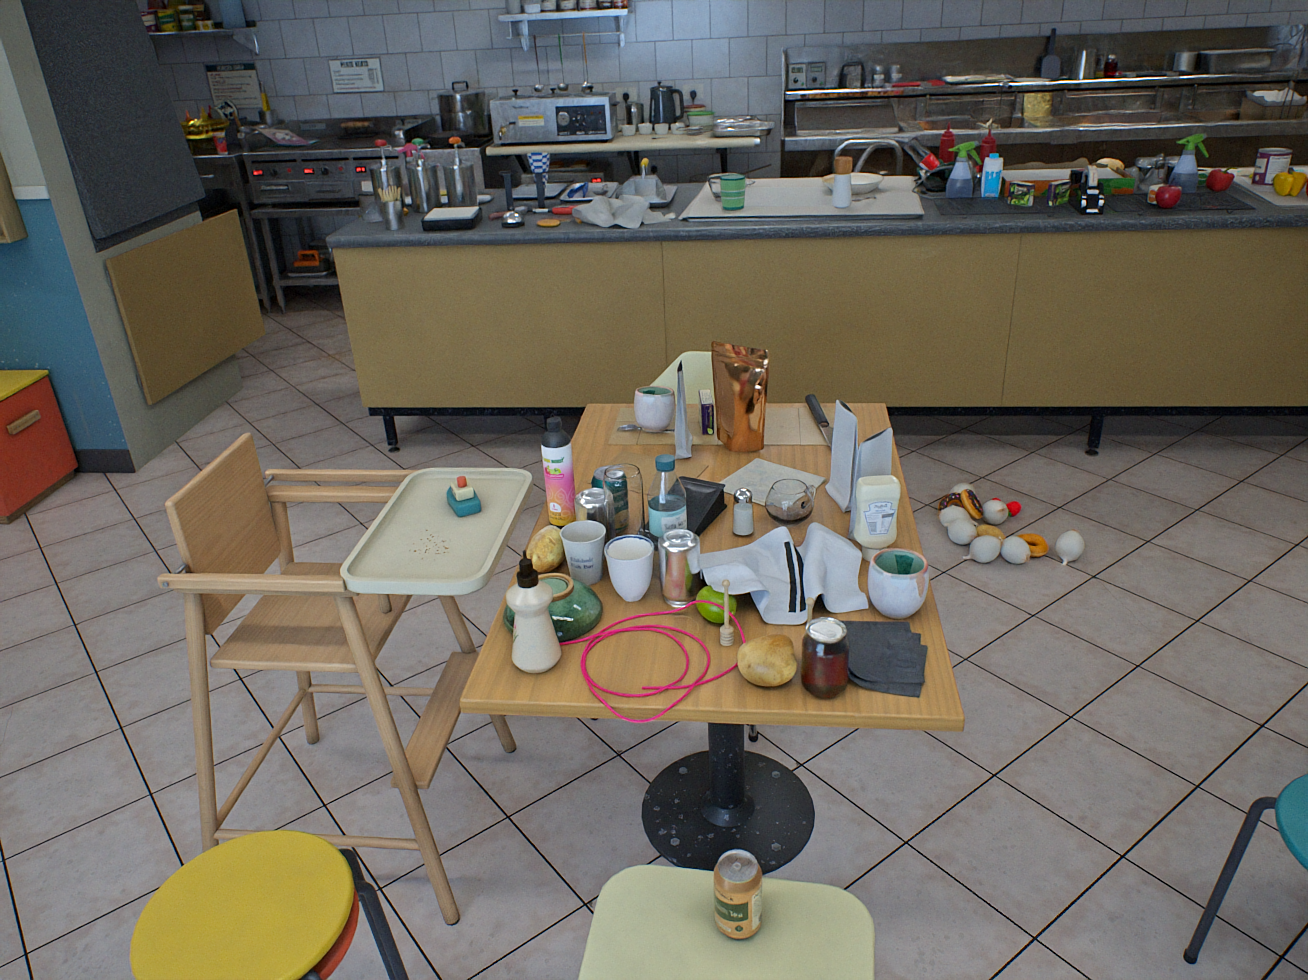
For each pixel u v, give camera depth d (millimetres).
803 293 3457
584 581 1665
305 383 4748
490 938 1930
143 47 4001
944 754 2317
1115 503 3332
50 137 3458
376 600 1984
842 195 3436
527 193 3994
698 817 2164
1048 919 1907
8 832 2242
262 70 5811
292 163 5387
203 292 4284
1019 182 3362
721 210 3531
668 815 2177
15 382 3627
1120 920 1897
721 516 1859
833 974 1324
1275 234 3195
